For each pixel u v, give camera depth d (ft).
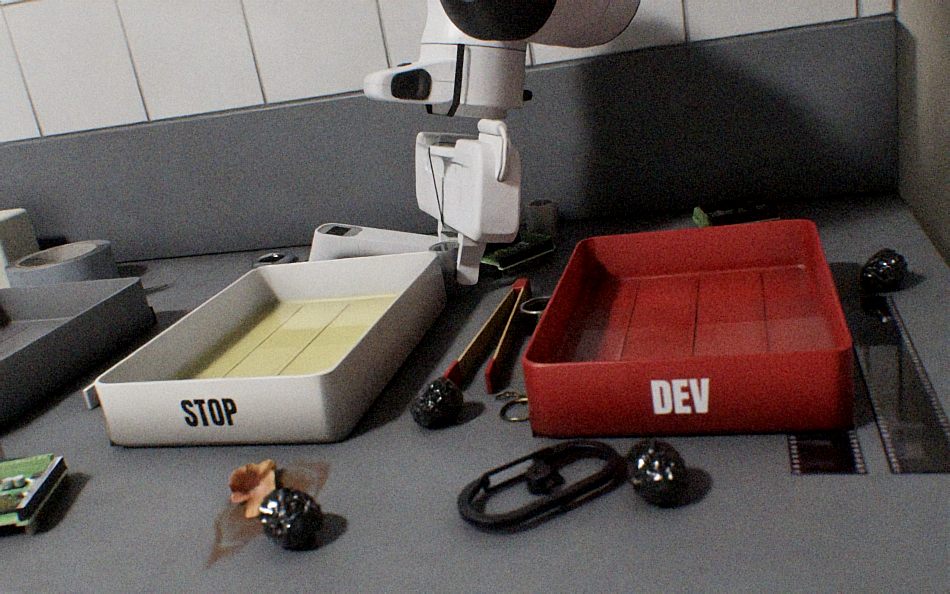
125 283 2.725
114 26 3.299
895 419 1.539
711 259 2.245
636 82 2.852
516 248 2.755
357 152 3.177
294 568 1.423
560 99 2.931
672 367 1.552
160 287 3.115
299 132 3.206
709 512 1.379
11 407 2.184
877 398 1.616
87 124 3.477
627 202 2.998
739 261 2.229
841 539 1.267
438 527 1.463
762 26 2.751
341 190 3.246
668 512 1.397
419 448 1.727
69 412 2.199
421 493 1.571
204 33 3.221
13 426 2.174
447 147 2.438
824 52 2.685
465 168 2.333
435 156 2.634
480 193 2.202
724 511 1.375
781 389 1.516
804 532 1.296
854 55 2.667
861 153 2.759
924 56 2.686
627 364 1.571
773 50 2.718
